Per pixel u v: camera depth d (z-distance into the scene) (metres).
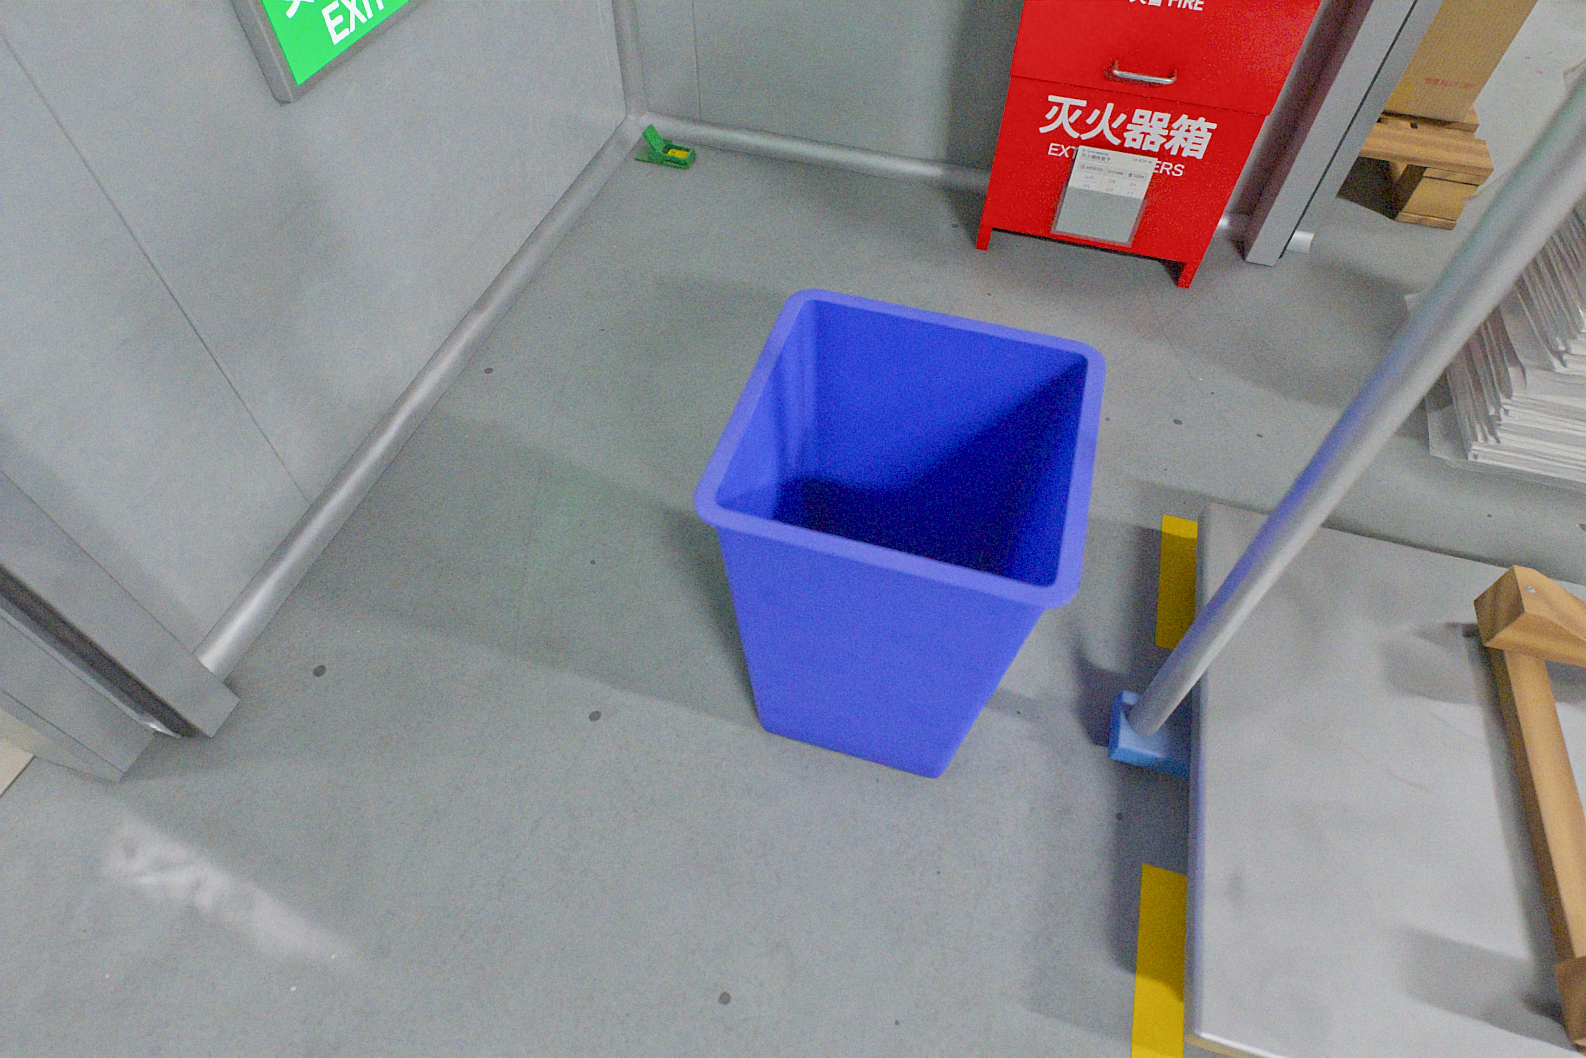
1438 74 1.562
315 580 1.115
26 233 0.739
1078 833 0.940
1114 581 1.136
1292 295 1.494
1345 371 1.382
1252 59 1.207
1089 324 1.439
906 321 0.799
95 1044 0.808
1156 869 0.918
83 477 0.838
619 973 0.851
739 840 0.929
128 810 0.936
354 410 1.183
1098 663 1.063
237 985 0.839
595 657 1.056
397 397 1.264
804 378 0.869
